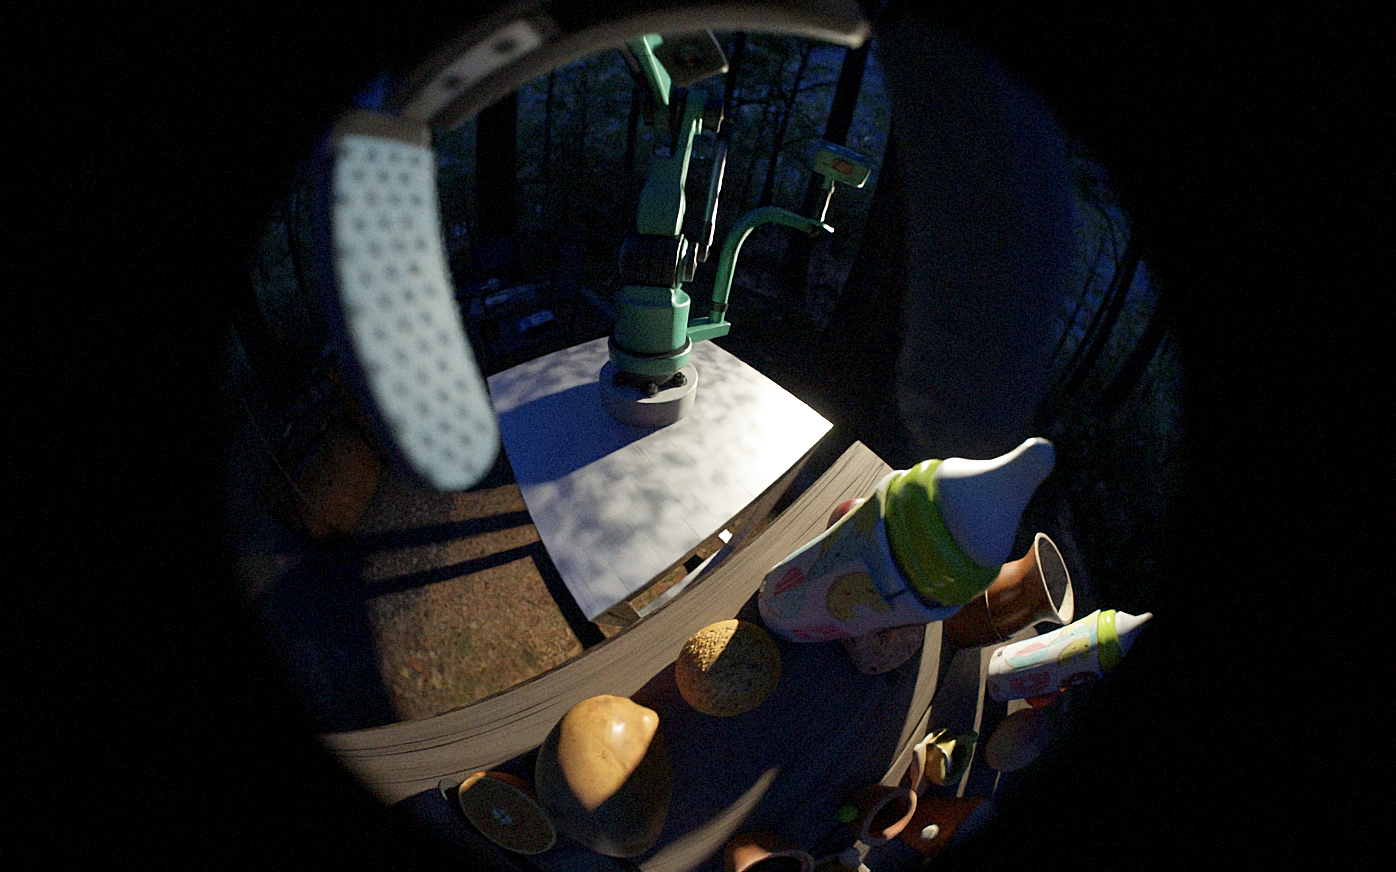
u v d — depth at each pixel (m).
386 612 0.423
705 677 0.117
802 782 0.073
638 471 0.303
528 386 0.377
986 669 0.109
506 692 0.100
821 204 0.324
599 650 0.142
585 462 0.298
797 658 0.152
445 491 0.878
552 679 0.118
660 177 0.183
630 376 0.328
